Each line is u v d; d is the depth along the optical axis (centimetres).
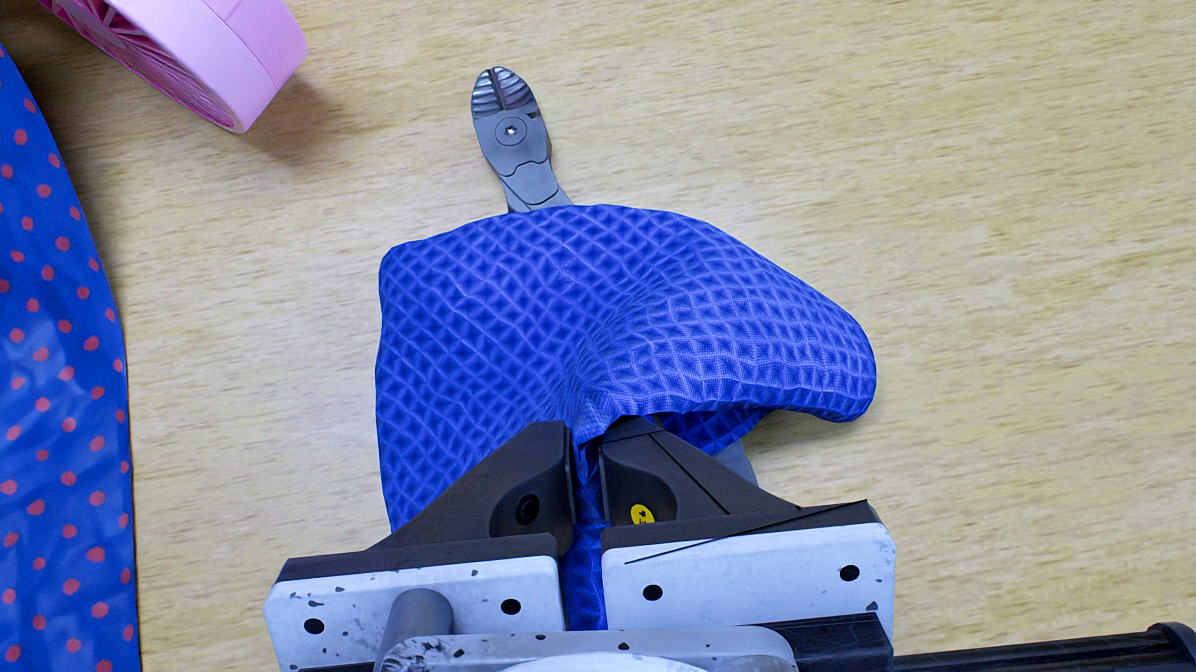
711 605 12.7
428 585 12.4
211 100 25.2
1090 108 28.9
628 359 20.3
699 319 21.6
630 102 29.6
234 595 26.4
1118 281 27.5
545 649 10.9
